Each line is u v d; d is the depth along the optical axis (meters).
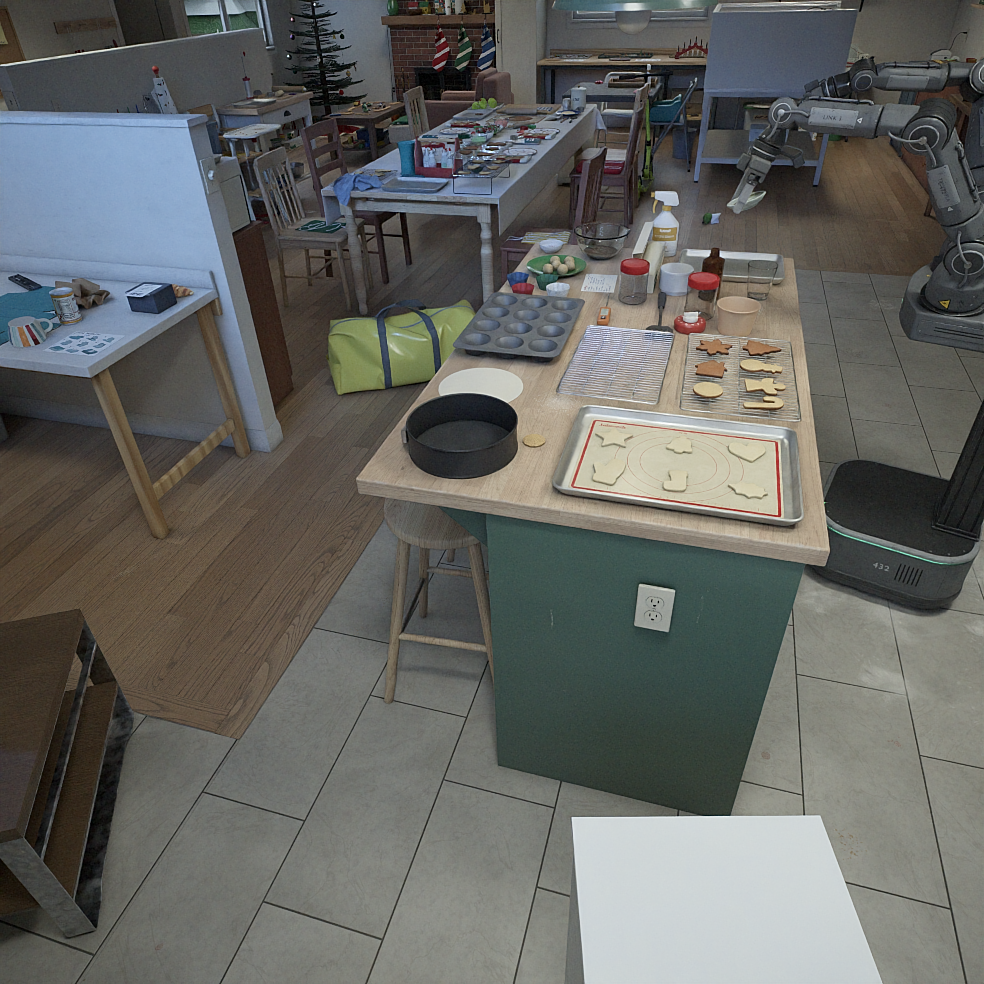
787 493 1.376
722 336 1.914
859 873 1.683
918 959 1.536
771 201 6.274
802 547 1.256
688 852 1.129
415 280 4.956
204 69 5.808
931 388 3.526
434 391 1.751
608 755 1.773
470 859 1.736
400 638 1.988
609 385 1.711
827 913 1.051
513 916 1.630
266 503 2.925
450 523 1.785
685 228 5.723
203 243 2.715
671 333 1.936
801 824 1.160
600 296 2.214
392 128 7.897
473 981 1.528
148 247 2.796
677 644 1.490
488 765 1.939
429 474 1.465
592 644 1.562
